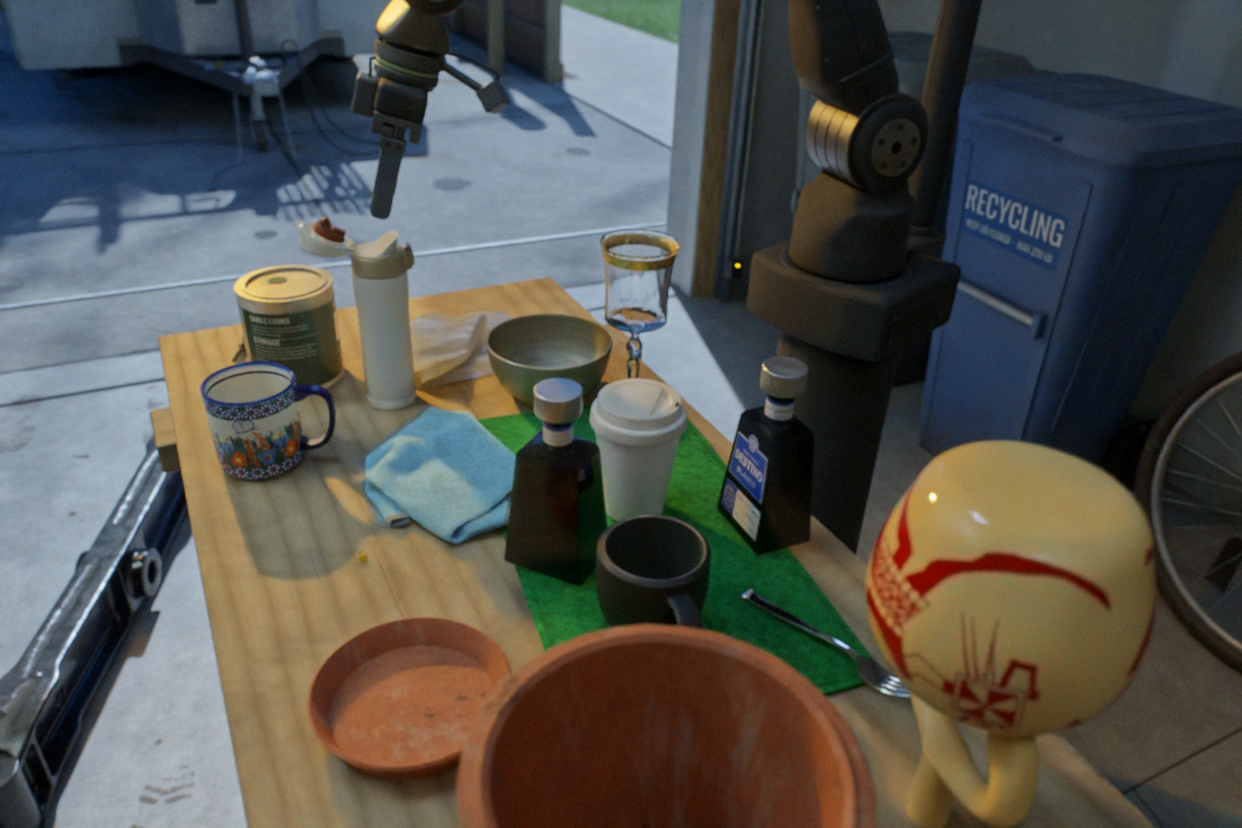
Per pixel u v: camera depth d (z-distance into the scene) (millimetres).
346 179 4245
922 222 1319
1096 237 1822
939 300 1238
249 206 3868
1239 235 2090
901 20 2889
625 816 566
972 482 490
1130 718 1682
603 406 843
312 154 4572
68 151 4443
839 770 449
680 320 3083
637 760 550
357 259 982
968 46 1202
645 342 2928
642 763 551
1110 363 2046
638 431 830
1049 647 452
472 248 3021
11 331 2796
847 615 810
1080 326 1934
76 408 2434
